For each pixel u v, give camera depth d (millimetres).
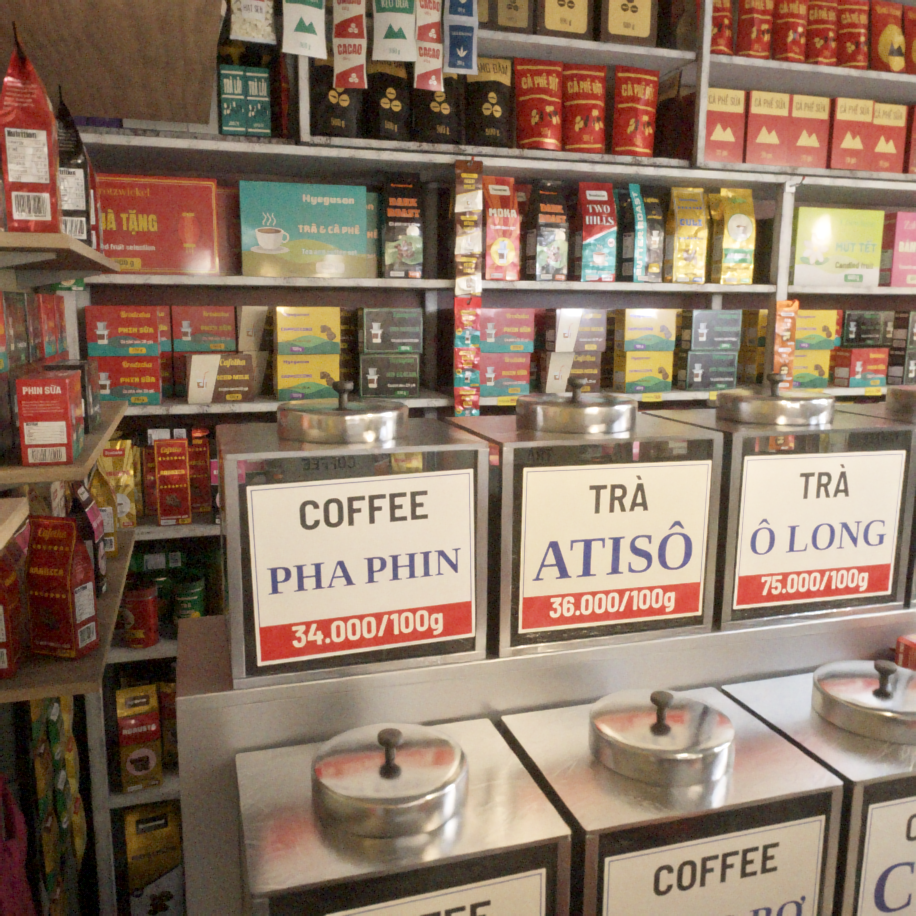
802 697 1073
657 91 2339
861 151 2499
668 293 2707
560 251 2260
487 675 1012
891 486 1142
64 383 1124
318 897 806
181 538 2392
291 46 1974
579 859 813
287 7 1955
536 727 992
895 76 2506
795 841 873
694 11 2568
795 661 1144
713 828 911
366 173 2260
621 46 2248
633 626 1069
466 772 837
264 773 890
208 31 1224
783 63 2393
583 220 2267
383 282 2092
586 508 1014
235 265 2125
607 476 1016
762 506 1088
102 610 1447
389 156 2046
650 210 2317
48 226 1129
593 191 2291
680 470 1044
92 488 1710
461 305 2129
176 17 1166
